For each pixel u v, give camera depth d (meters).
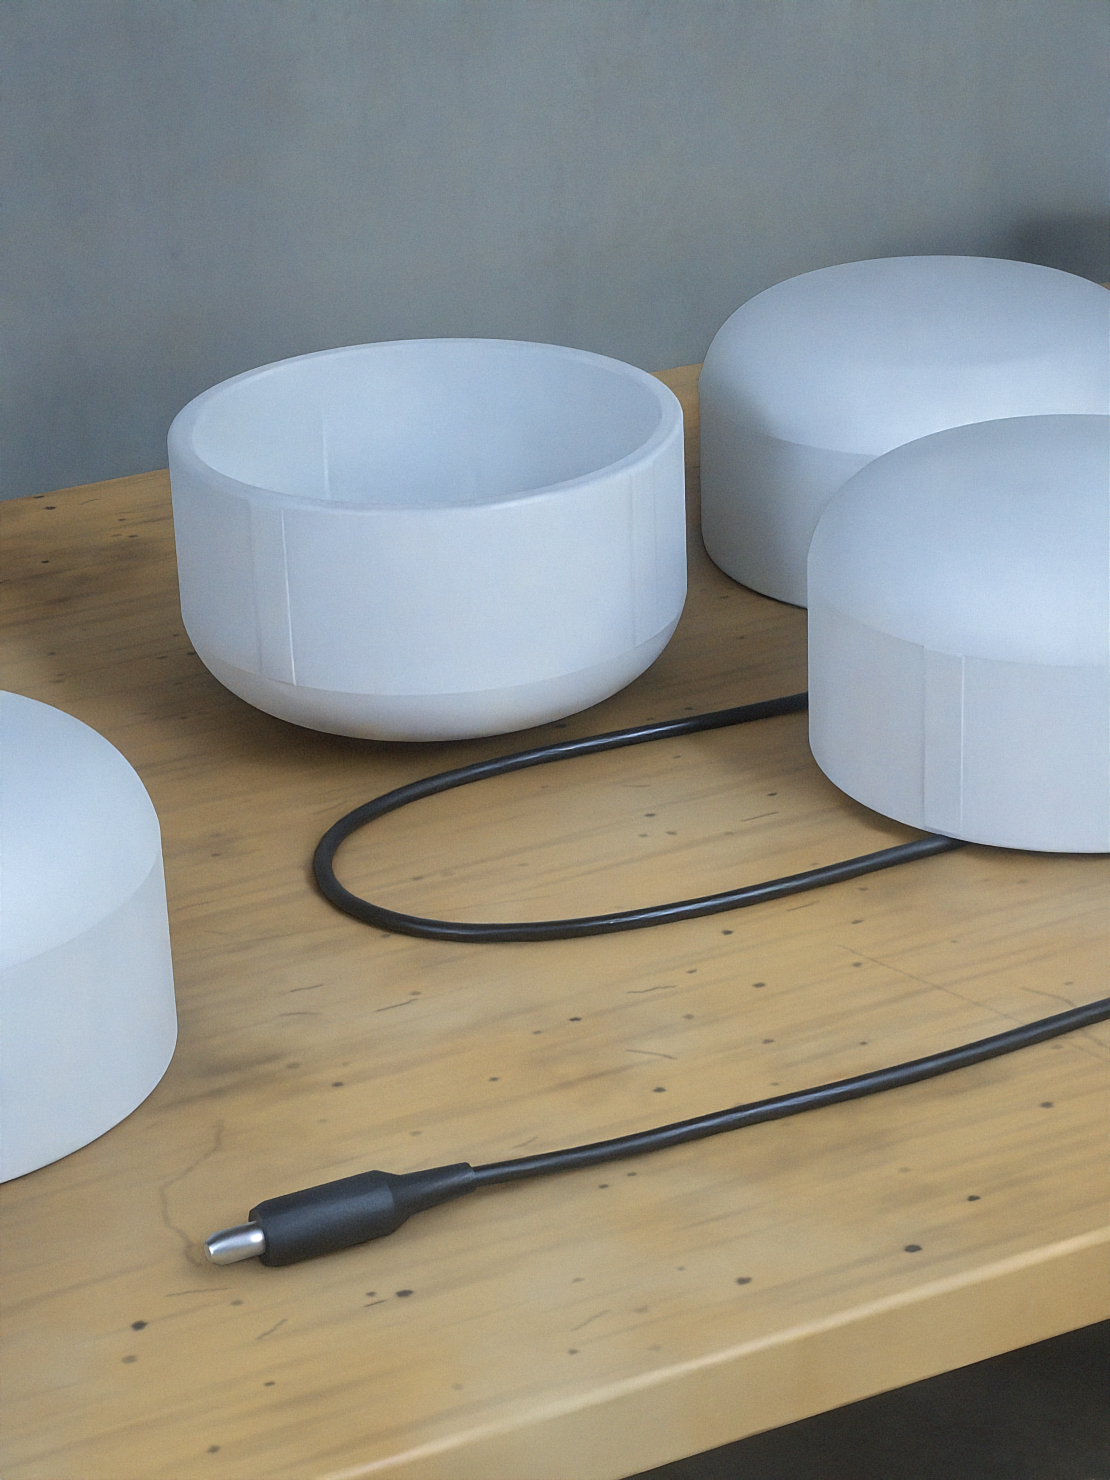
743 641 0.845
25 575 0.897
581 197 1.030
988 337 0.848
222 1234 0.608
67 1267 0.615
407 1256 0.615
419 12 0.988
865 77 1.057
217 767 0.793
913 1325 0.602
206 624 0.790
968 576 0.726
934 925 0.715
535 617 0.766
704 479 0.886
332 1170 0.641
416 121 0.999
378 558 0.756
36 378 0.976
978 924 0.715
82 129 0.957
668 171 1.039
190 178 0.975
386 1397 0.578
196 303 0.989
